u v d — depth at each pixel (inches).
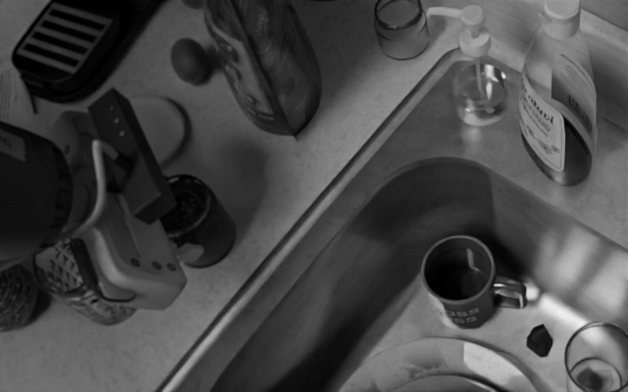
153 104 33.57
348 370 35.82
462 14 28.36
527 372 35.83
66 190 22.69
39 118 33.58
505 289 34.44
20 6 37.23
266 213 31.22
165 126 33.15
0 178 20.26
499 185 32.44
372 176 31.90
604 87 32.69
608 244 30.58
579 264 33.57
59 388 27.65
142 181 23.61
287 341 31.10
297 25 32.55
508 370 35.02
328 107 33.65
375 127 33.11
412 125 33.05
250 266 30.11
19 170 20.96
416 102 33.57
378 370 35.18
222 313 28.97
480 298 34.01
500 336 36.71
